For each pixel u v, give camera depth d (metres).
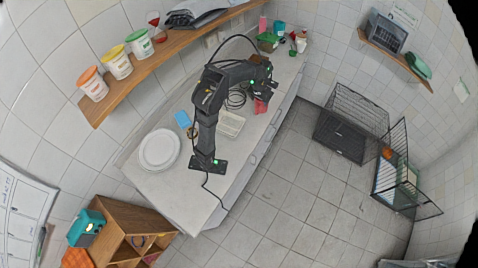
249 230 1.360
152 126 0.905
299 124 1.857
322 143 1.701
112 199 0.828
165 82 0.855
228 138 0.830
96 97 0.405
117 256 0.632
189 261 1.247
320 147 1.680
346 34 1.010
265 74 0.614
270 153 1.719
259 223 1.382
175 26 0.599
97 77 0.374
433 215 0.561
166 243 1.168
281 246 1.243
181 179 0.747
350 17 0.845
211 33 0.943
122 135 0.753
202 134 0.578
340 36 1.071
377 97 1.240
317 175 1.532
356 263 0.963
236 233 1.358
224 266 1.204
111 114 0.640
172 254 1.287
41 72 0.257
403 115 1.075
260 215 1.419
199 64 1.024
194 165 0.765
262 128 0.838
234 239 1.331
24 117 0.243
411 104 0.906
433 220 0.521
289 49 1.202
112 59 0.381
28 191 0.287
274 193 1.507
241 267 1.185
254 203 1.483
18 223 0.195
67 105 0.418
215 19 0.622
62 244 0.482
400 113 1.098
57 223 0.458
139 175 0.776
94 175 0.663
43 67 0.256
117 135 0.723
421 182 1.073
